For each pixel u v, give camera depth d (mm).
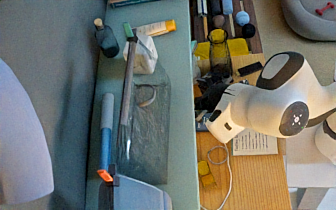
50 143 533
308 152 1201
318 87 749
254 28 1745
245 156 1171
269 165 1149
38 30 526
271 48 2361
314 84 735
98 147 687
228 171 1149
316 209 1787
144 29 816
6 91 258
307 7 2454
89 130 707
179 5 872
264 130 692
